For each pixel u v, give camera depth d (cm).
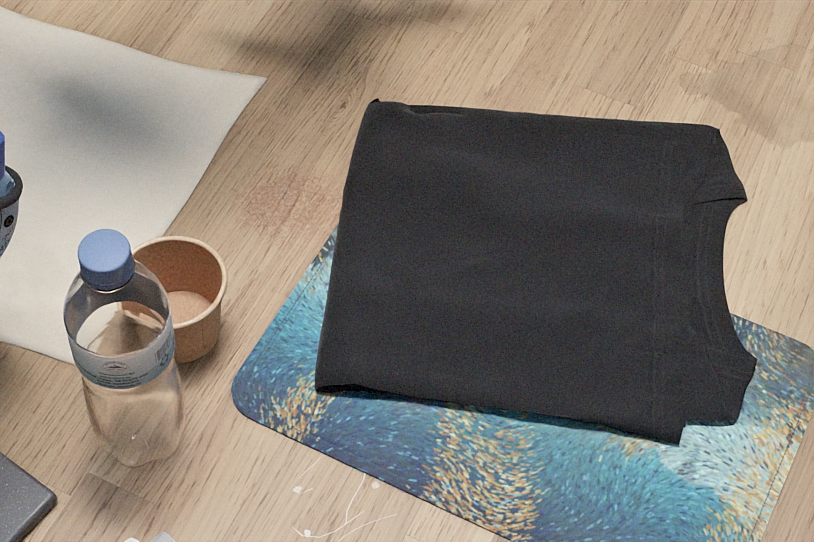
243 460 95.5
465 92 114.3
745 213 107.5
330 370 97.4
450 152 108.5
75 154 110.3
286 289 103.3
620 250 104.1
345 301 100.5
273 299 102.8
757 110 113.4
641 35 118.0
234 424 97.0
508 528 92.6
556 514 93.2
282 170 109.6
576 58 116.5
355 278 101.8
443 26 118.4
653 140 109.6
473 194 106.2
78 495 93.9
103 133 111.5
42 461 95.3
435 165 107.1
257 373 99.1
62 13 119.1
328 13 119.2
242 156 110.4
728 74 115.6
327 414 97.3
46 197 107.9
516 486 94.3
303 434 96.4
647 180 108.1
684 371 98.5
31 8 119.4
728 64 116.2
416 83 114.8
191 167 109.5
